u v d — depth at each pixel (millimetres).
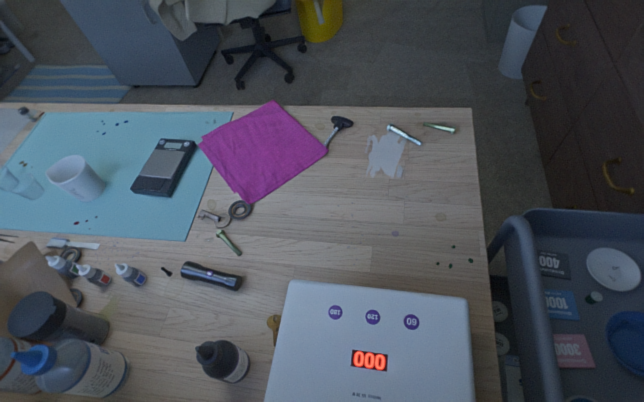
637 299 519
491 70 1794
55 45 2527
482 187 1420
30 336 388
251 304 481
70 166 610
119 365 431
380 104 1761
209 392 427
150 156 638
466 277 464
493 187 1414
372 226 524
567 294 530
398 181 563
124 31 1734
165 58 1835
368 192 559
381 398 322
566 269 550
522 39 1572
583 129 1022
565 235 585
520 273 510
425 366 332
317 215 547
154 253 547
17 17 2869
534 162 1454
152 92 2064
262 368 434
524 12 1640
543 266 558
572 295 528
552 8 1284
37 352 347
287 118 663
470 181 545
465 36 1976
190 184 613
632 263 534
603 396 461
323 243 519
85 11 1674
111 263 547
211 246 541
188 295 501
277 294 485
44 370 348
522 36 1563
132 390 440
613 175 872
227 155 636
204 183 609
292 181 591
